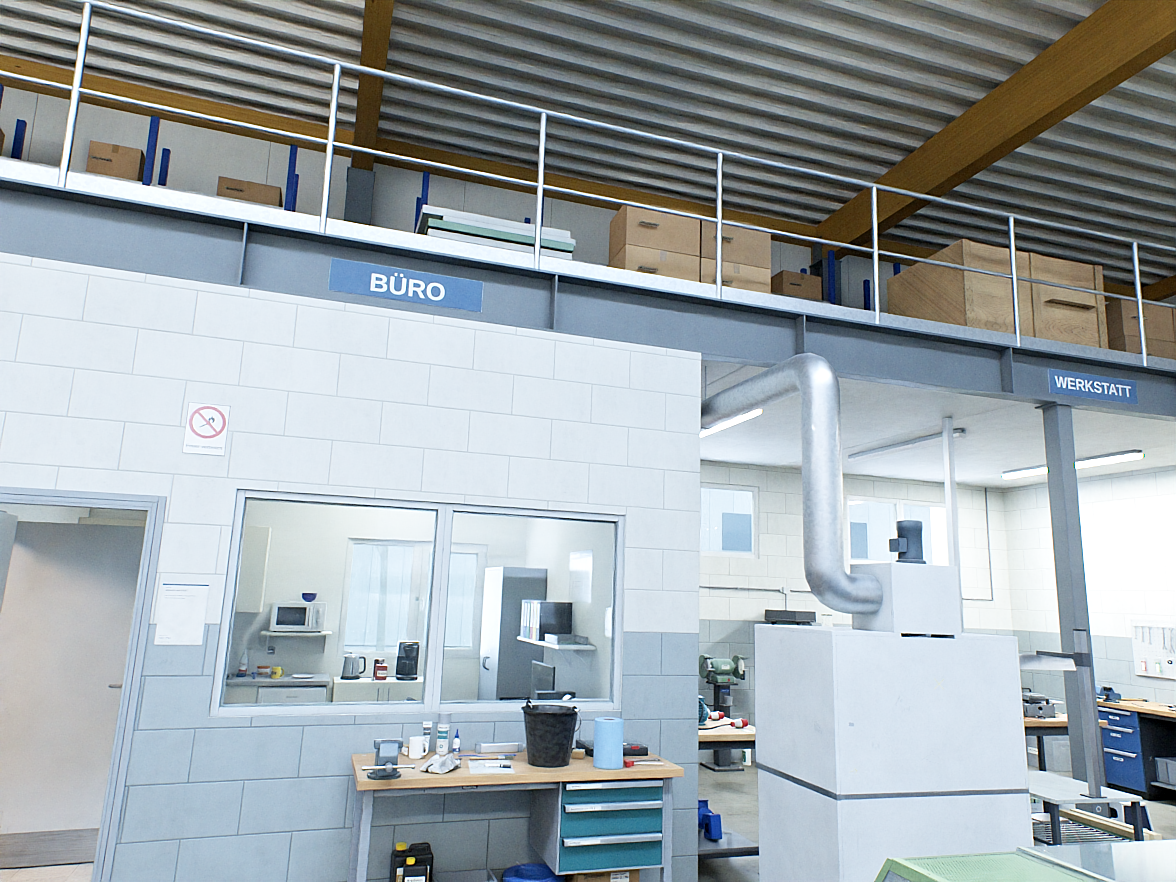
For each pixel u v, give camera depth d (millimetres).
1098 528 9332
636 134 5461
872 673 3864
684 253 5888
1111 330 7427
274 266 4618
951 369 6084
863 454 8443
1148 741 8021
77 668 5230
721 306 5508
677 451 5121
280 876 4034
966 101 7963
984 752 3989
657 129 8467
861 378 5761
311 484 4383
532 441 4823
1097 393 6508
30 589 5231
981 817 3921
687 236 5919
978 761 3969
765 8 6743
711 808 6798
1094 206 9670
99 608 5319
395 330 4670
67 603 5274
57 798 5089
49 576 5272
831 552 3990
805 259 10263
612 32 7128
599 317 5222
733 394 4943
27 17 7212
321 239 4684
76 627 5266
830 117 8180
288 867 4053
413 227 8673
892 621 3958
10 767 5049
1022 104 7291
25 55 7672
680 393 5198
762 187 9471
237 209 4546
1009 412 6601
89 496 4032
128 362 4199
